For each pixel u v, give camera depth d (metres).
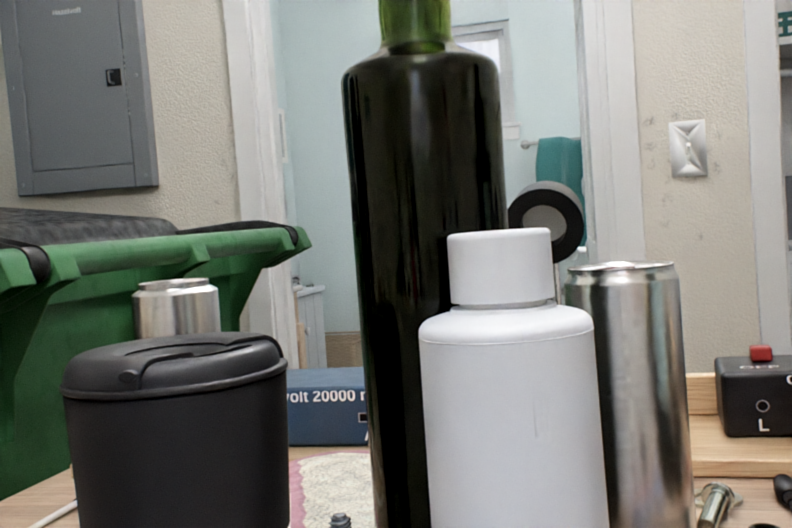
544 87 4.488
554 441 0.342
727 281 2.007
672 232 2.028
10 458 1.192
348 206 4.765
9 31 2.356
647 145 2.030
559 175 4.412
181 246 1.378
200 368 0.371
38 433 1.240
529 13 4.485
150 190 2.327
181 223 2.312
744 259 1.996
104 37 2.296
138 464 0.366
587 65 2.172
